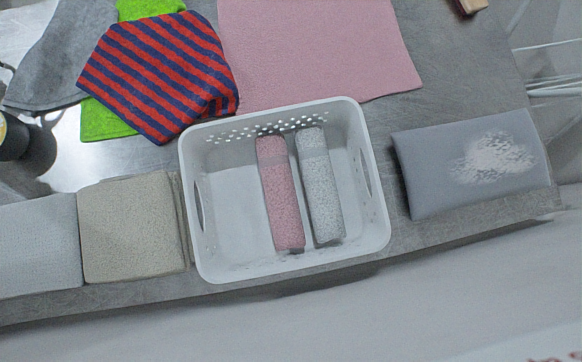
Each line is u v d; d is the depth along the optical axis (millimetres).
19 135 434
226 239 436
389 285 355
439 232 435
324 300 356
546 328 162
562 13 912
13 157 441
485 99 465
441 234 434
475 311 217
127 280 385
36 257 418
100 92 455
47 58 437
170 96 456
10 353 340
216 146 451
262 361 219
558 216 489
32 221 424
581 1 852
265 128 428
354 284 401
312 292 407
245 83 469
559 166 1044
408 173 413
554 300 198
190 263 432
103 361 265
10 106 457
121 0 470
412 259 468
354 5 490
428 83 470
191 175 390
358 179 429
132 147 462
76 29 460
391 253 432
